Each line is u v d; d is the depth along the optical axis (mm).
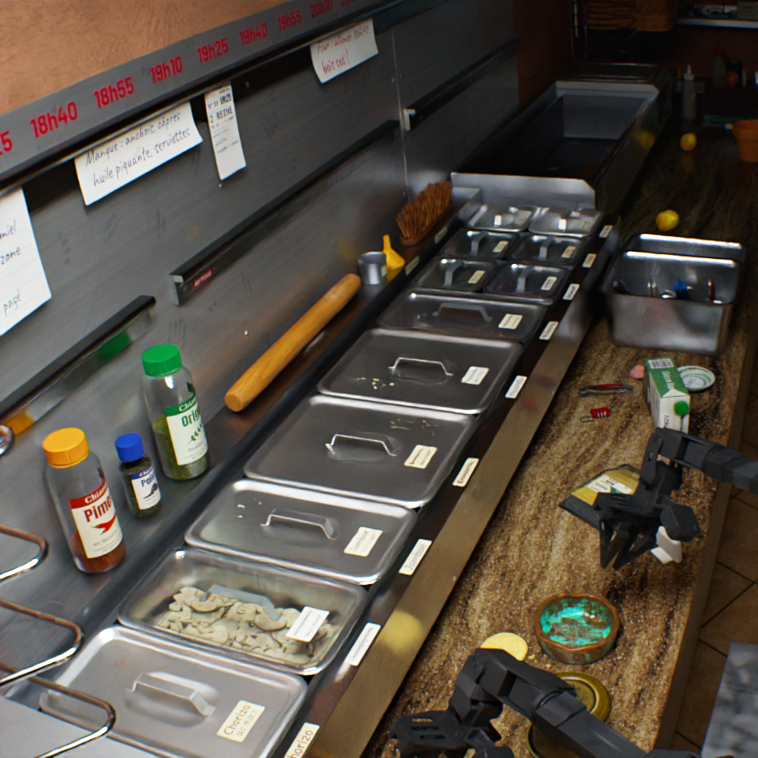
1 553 1242
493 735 1179
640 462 1888
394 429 1652
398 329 1951
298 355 1844
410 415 1685
